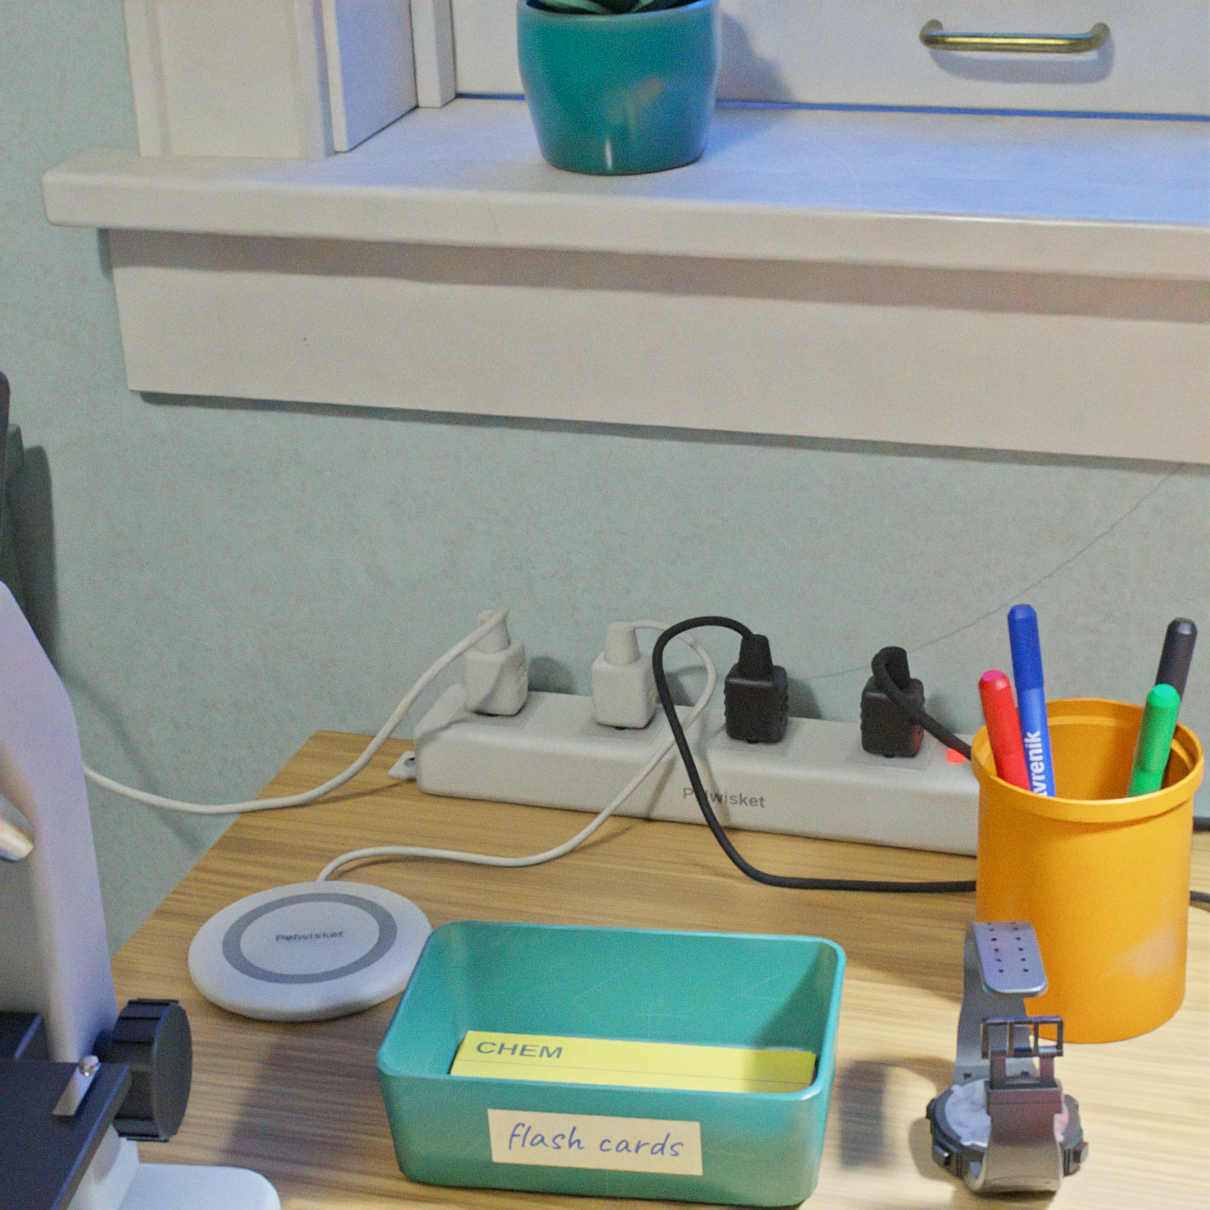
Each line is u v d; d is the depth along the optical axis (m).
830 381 1.086
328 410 1.180
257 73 1.111
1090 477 1.084
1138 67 1.111
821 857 1.094
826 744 1.111
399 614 1.212
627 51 1.043
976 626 1.126
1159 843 0.935
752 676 1.102
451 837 1.123
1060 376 1.056
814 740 1.115
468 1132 0.882
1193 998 0.986
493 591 1.192
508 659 1.134
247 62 1.110
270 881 1.096
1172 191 1.016
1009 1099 0.847
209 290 1.157
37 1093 0.748
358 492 1.192
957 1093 0.912
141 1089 0.801
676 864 1.094
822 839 1.107
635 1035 0.966
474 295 1.120
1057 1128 0.891
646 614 1.173
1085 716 0.993
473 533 1.183
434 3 1.172
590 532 1.165
